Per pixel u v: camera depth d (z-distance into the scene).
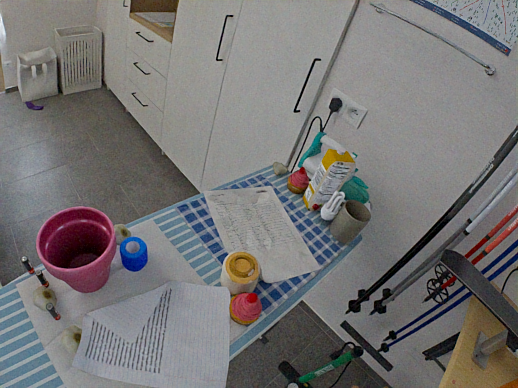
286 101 1.126
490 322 0.700
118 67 2.191
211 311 0.543
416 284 0.995
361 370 1.339
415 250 0.817
